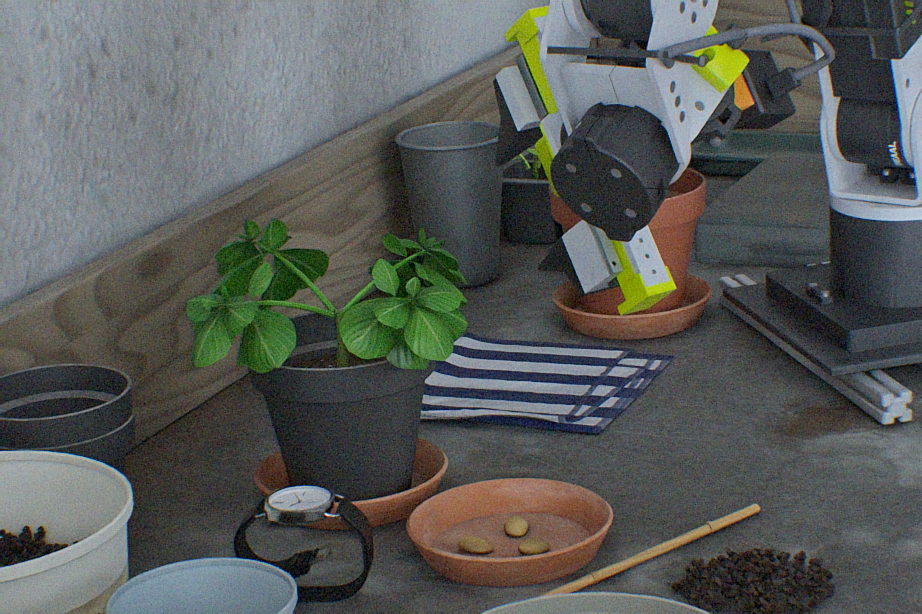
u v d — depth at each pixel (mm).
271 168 1692
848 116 1501
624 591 1237
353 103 1800
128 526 1366
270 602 1088
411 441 1355
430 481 1348
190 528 1357
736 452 1416
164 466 1454
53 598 1101
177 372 1526
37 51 1421
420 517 1307
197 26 1584
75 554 1099
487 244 1764
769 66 1355
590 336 1644
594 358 1585
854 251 1529
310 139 1743
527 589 1247
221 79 1620
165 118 1557
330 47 1757
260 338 1286
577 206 1254
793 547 1277
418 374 1327
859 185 1546
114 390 1335
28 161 1422
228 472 1438
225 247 1399
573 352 1602
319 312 1337
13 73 1401
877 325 1494
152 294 1491
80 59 1464
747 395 1510
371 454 1334
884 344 1497
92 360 1435
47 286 1412
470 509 1334
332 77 1764
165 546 1334
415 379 1326
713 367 1565
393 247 1373
